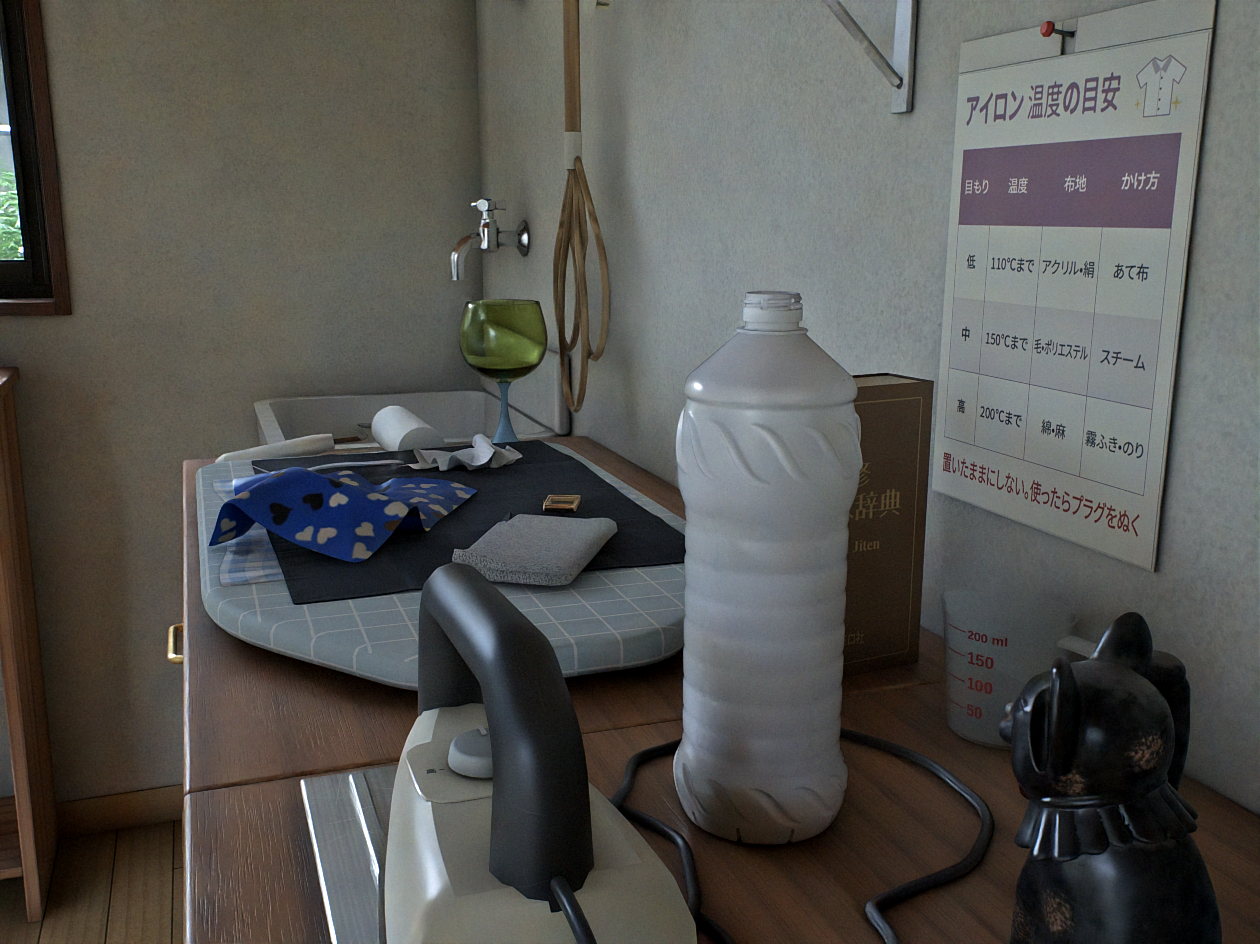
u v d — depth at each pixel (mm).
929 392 768
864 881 546
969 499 812
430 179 2061
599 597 839
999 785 637
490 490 1148
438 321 2114
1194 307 627
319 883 543
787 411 530
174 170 1927
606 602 828
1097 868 403
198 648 832
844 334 961
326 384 2072
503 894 402
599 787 633
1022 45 735
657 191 1317
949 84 810
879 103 891
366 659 743
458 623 466
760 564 545
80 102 1866
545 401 1714
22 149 1924
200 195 1947
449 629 477
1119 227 667
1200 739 644
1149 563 662
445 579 511
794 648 554
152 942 1778
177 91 1907
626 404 1460
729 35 1122
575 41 1401
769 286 1079
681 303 1275
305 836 584
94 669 2039
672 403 1318
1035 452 745
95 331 1936
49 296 1964
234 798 621
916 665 803
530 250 1819
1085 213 692
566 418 1673
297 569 895
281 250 2004
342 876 527
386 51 1997
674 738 691
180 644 2078
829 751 580
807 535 544
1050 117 714
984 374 788
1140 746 398
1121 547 681
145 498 2011
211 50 1911
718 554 553
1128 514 674
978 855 559
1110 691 405
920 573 794
